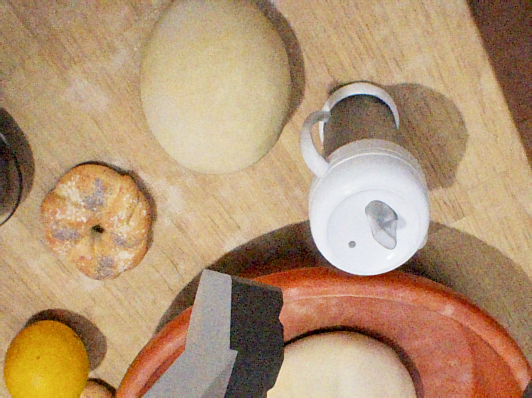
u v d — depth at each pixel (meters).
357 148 0.533
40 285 0.713
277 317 0.141
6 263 0.695
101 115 0.609
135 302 0.732
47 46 0.572
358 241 0.558
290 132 0.627
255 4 0.549
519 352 0.669
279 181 0.656
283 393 0.730
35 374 0.687
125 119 0.612
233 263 0.708
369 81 0.603
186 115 0.530
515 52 1.547
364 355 0.725
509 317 0.769
